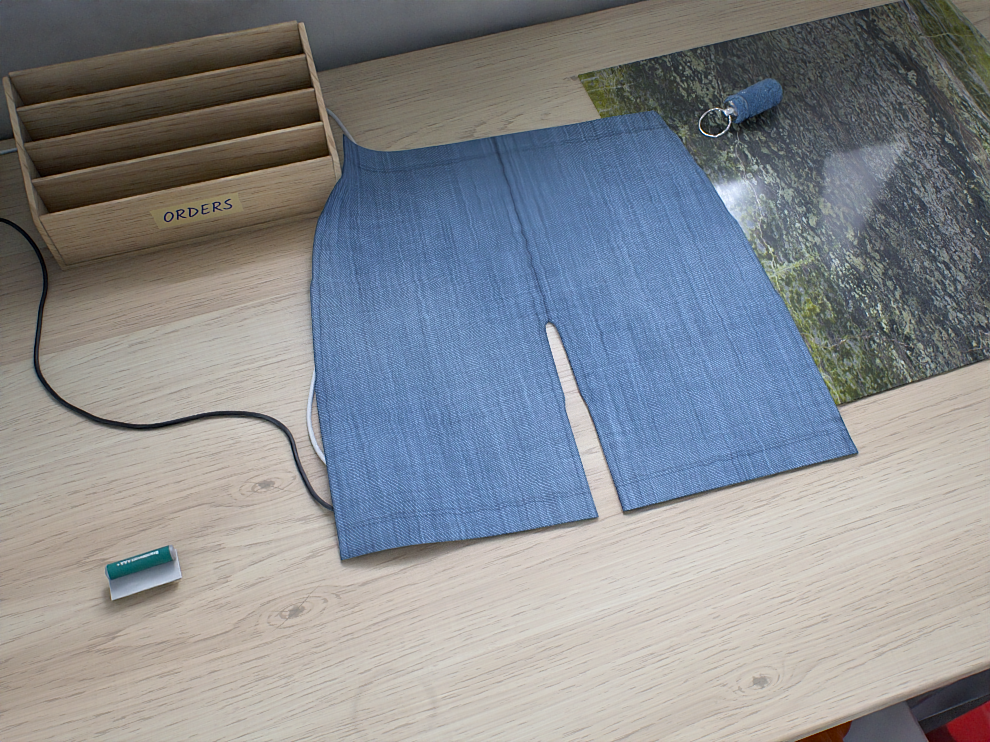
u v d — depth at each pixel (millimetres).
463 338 745
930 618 632
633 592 640
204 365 733
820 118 878
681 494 675
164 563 640
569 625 628
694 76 906
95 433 701
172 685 605
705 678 610
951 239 802
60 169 763
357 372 727
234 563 649
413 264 783
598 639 623
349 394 716
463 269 781
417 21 921
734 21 952
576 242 797
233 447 695
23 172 732
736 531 664
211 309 761
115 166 742
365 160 826
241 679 608
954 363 737
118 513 667
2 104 850
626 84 900
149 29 837
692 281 774
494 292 768
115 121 773
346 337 743
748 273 778
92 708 598
